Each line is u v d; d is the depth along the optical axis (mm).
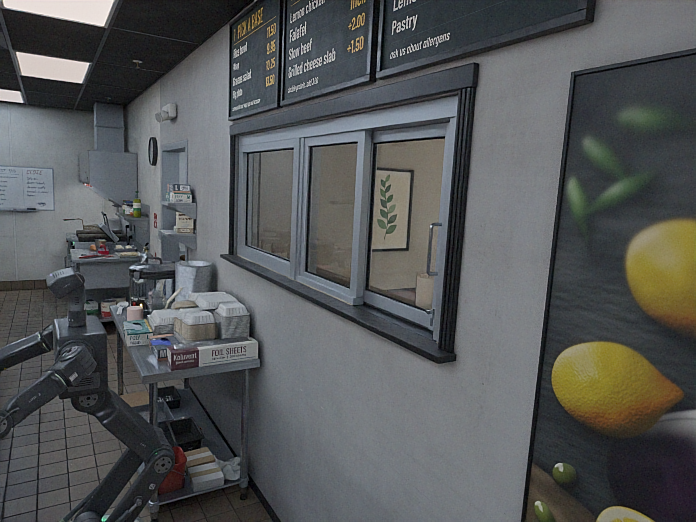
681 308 895
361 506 1909
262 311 2741
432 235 1561
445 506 1493
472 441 1387
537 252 1181
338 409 2039
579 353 1071
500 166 1269
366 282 1982
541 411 1160
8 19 3253
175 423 3299
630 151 964
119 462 2210
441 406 1494
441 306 1449
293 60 2245
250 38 2699
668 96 902
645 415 956
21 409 1541
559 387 1117
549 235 1151
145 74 4763
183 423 3324
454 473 1454
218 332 2794
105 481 2189
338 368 2028
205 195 3656
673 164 898
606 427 1024
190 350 2539
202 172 3706
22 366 4670
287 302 2446
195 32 3324
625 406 989
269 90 2495
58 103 7047
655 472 943
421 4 1477
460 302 1410
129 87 5497
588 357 1054
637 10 965
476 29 1294
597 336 1035
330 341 2079
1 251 7464
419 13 1487
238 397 3150
